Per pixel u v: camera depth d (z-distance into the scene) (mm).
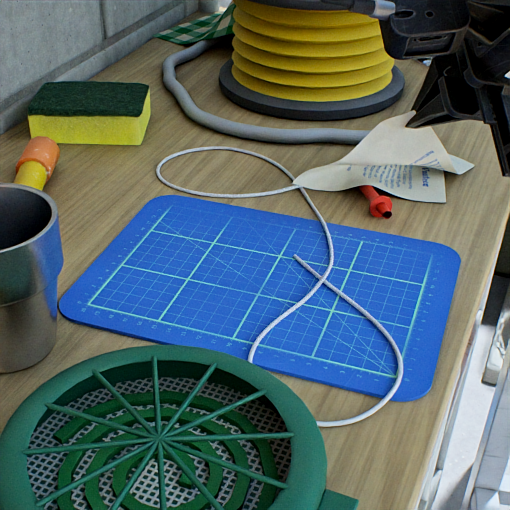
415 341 494
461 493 1383
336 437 433
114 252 579
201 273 557
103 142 730
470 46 524
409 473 412
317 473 368
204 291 539
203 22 1015
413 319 512
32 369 480
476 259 572
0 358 466
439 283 544
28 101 784
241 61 807
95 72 882
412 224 612
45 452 377
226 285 545
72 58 836
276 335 500
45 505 385
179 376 459
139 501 381
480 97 530
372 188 639
